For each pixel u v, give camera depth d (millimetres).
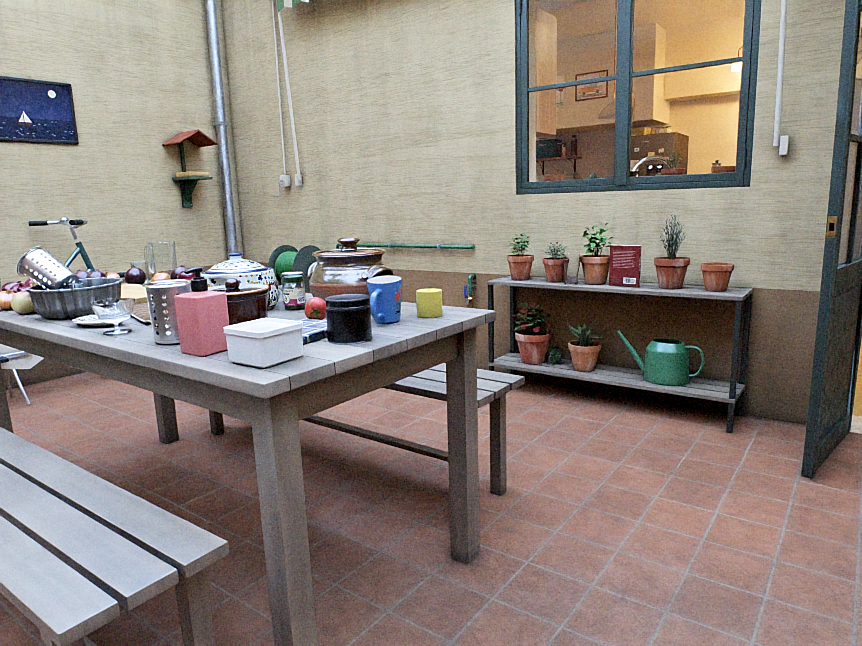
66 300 1693
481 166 3472
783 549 1760
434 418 2952
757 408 2814
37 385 3739
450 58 3465
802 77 2474
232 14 4522
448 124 3554
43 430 2946
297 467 1169
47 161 3719
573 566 1721
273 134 4485
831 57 2402
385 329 1452
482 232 3549
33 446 1567
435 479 2299
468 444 1685
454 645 1427
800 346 2660
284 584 1181
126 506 1231
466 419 1664
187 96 4434
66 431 2924
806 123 2496
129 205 4166
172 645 1452
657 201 2920
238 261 1761
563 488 2192
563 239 3251
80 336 1488
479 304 3653
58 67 3714
